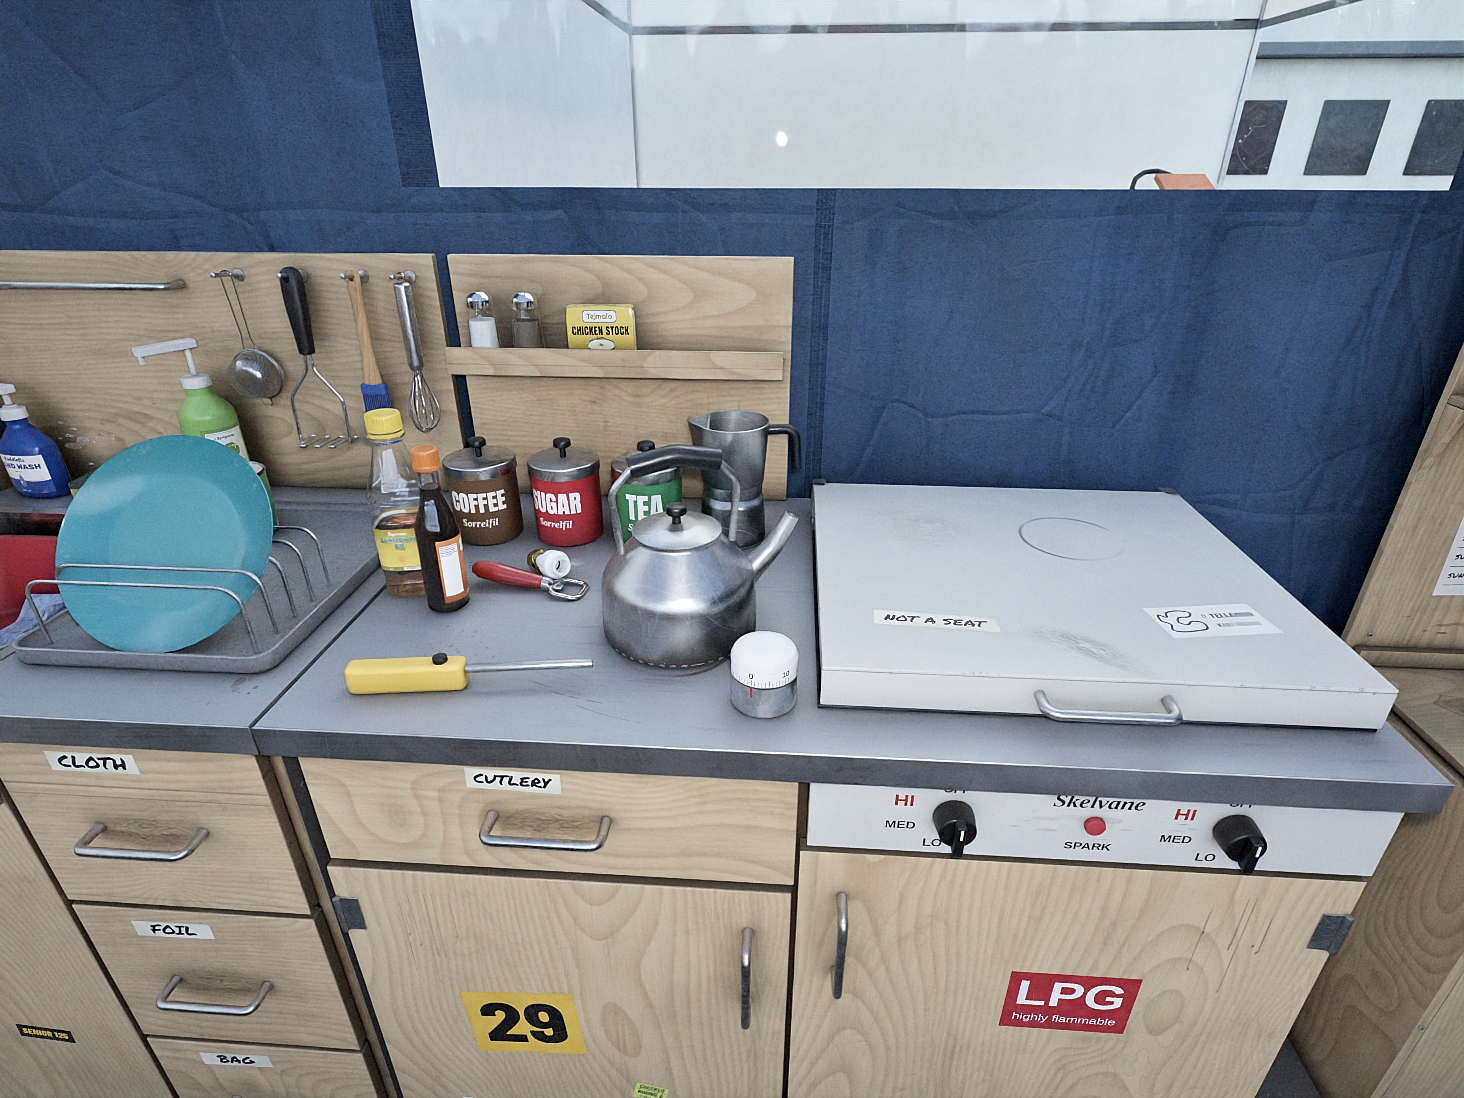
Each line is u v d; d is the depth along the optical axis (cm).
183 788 76.0
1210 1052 83.2
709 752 67.3
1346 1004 116.6
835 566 86.5
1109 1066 85.4
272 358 109.5
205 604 79.6
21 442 112.5
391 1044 93.1
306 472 119.1
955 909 76.1
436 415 113.4
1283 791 64.9
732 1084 91.9
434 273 104.4
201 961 88.3
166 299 108.5
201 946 87.1
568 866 77.1
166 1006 86.7
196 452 82.1
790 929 81.7
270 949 86.4
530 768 69.6
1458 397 100.5
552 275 103.4
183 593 80.2
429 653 80.1
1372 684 67.2
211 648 78.8
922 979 81.1
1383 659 118.3
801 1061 88.9
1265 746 67.6
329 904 85.0
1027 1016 82.5
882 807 70.8
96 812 78.4
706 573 76.0
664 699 73.3
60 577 79.8
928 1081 89.0
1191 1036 82.2
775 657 68.9
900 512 99.7
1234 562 87.5
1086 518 98.1
